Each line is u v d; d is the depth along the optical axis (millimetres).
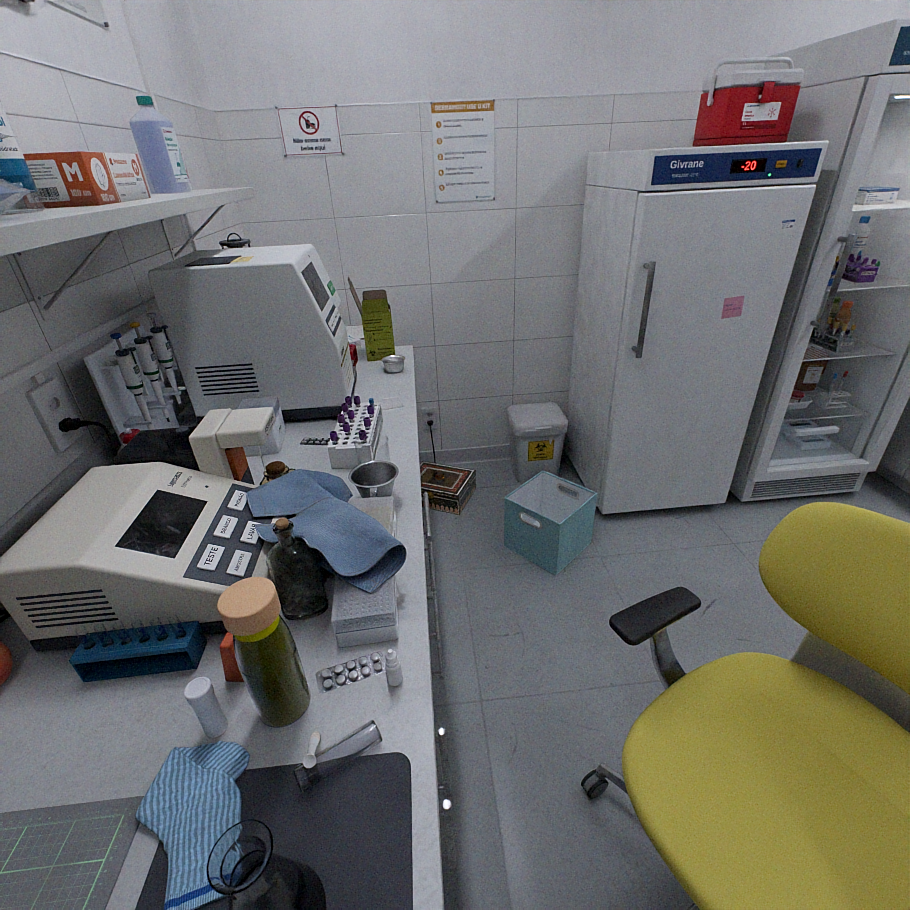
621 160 1785
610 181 1896
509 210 2229
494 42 1926
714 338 1917
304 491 902
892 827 800
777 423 2144
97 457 1061
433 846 503
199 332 1204
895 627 846
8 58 934
